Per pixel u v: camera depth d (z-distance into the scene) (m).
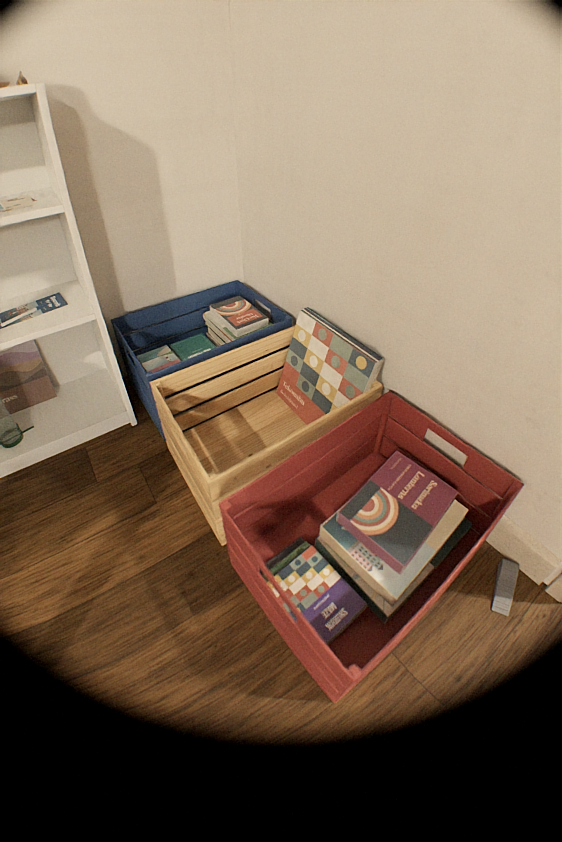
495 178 0.599
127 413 1.142
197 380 1.036
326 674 0.531
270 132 1.064
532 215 0.569
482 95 0.565
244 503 0.722
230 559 0.803
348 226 0.931
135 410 1.229
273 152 1.084
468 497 0.819
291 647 0.657
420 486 0.796
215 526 0.825
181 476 1.018
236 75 1.104
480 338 0.725
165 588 0.766
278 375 1.235
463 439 0.841
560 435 0.638
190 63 1.034
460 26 0.546
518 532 0.764
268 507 0.794
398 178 0.763
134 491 0.973
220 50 1.064
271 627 0.705
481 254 0.668
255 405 1.203
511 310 0.653
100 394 1.193
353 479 0.972
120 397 1.180
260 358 1.216
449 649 0.652
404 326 0.885
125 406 1.121
